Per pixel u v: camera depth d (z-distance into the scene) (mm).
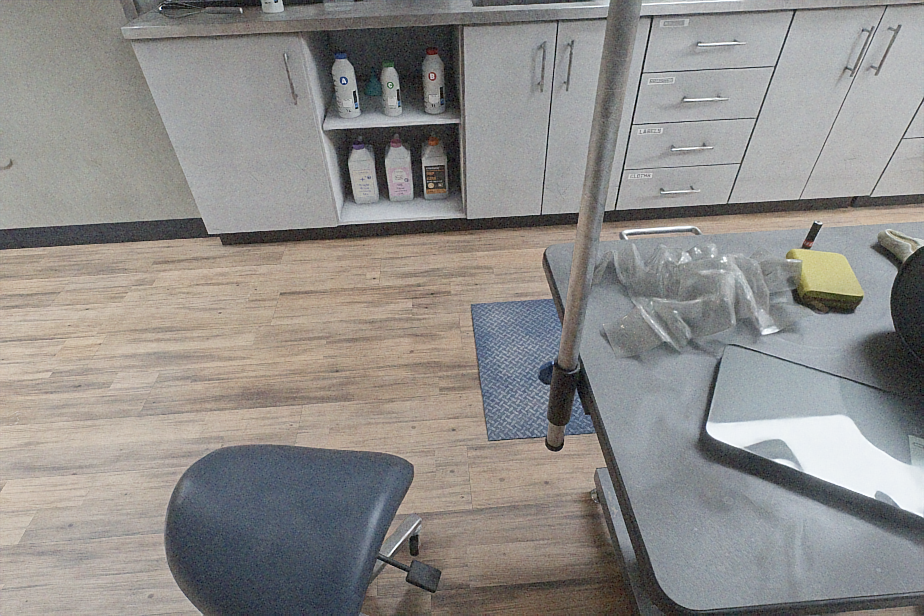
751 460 579
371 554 703
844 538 511
